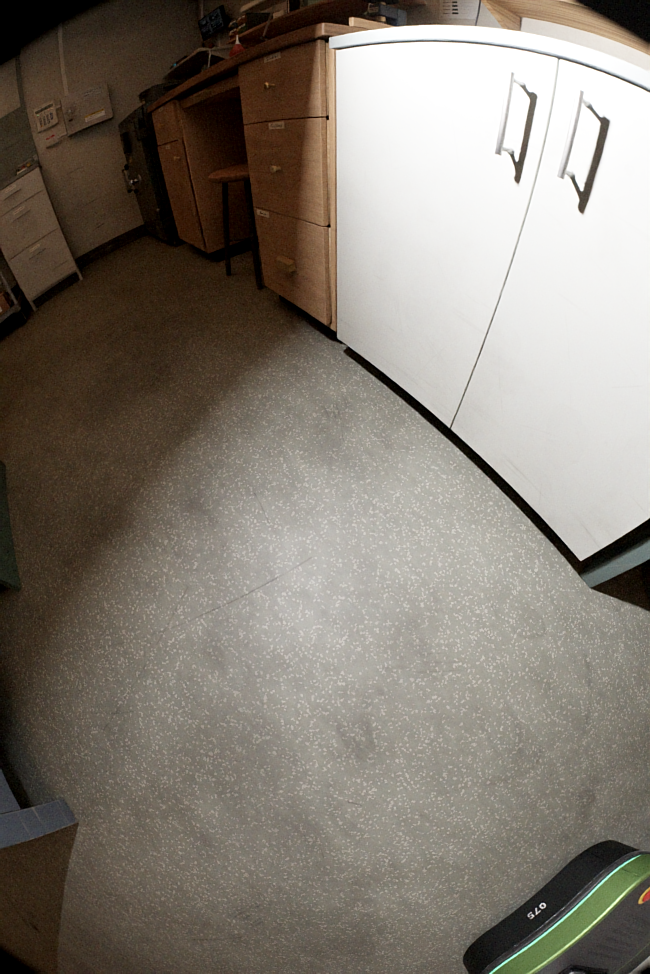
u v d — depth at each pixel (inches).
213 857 16.32
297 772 20.47
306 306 36.90
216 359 39.34
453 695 22.99
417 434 33.72
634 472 16.31
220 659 24.33
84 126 27.87
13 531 28.84
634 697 21.00
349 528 29.27
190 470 31.98
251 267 51.48
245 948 10.75
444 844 17.07
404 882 15.43
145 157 37.45
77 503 30.44
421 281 22.04
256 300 45.62
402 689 23.38
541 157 8.97
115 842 15.55
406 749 21.23
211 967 8.23
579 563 27.41
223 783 19.75
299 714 22.58
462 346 23.20
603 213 8.83
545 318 16.14
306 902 14.48
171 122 26.01
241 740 21.50
